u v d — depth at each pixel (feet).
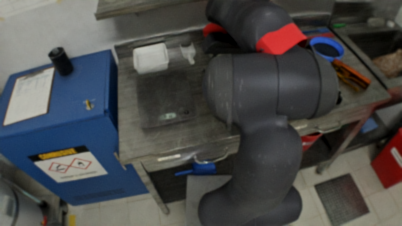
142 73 3.536
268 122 1.126
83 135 3.109
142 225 4.830
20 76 3.481
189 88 3.212
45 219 4.042
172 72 3.432
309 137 4.242
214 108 1.169
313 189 5.074
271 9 1.165
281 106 1.098
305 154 4.847
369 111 3.428
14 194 3.659
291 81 1.060
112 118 3.079
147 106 3.057
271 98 1.082
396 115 5.036
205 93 1.195
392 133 4.966
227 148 3.068
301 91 1.063
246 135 1.163
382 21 4.078
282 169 1.059
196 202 2.954
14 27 3.006
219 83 1.109
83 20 3.257
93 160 3.625
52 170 3.610
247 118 1.140
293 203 1.670
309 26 4.137
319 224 4.573
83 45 3.573
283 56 1.123
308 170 5.377
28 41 3.243
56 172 3.681
